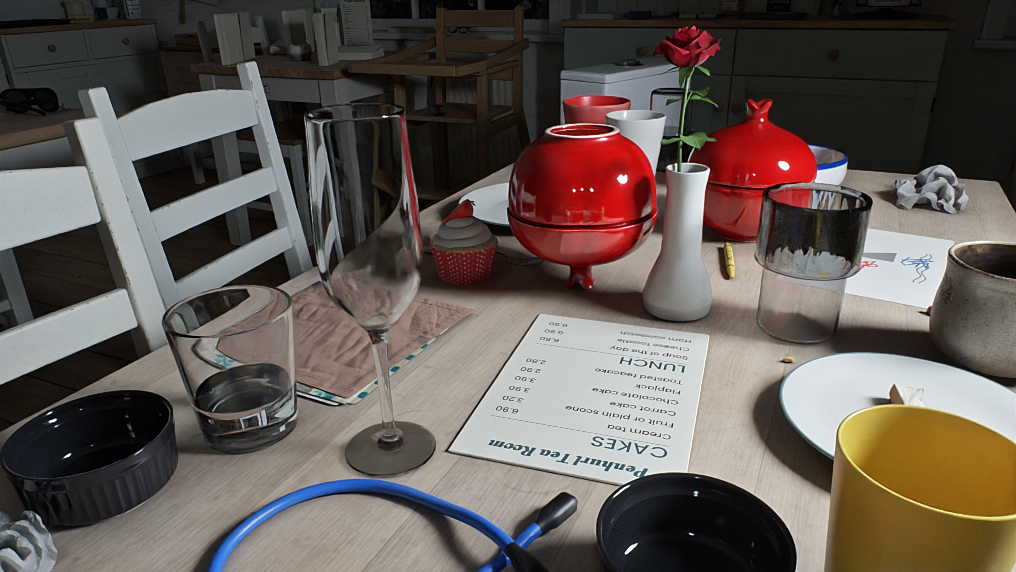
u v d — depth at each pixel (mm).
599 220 599
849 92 2404
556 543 378
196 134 1156
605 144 608
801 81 2453
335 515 402
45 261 2909
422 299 661
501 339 594
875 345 571
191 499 417
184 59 3647
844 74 2390
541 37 3102
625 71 1530
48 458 432
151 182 4049
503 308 649
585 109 1090
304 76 2490
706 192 769
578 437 461
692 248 600
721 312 633
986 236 798
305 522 397
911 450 319
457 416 490
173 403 513
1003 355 494
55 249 3040
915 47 2276
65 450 442
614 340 583
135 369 560
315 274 734
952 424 307
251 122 1275
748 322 613
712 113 2620
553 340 585
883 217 867
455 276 700
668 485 367
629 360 552
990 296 490
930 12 2520
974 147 2617
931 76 2287
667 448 449
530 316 633
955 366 538
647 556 360
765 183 732
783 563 319
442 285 701
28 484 377
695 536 370
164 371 556
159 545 383
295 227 1375
